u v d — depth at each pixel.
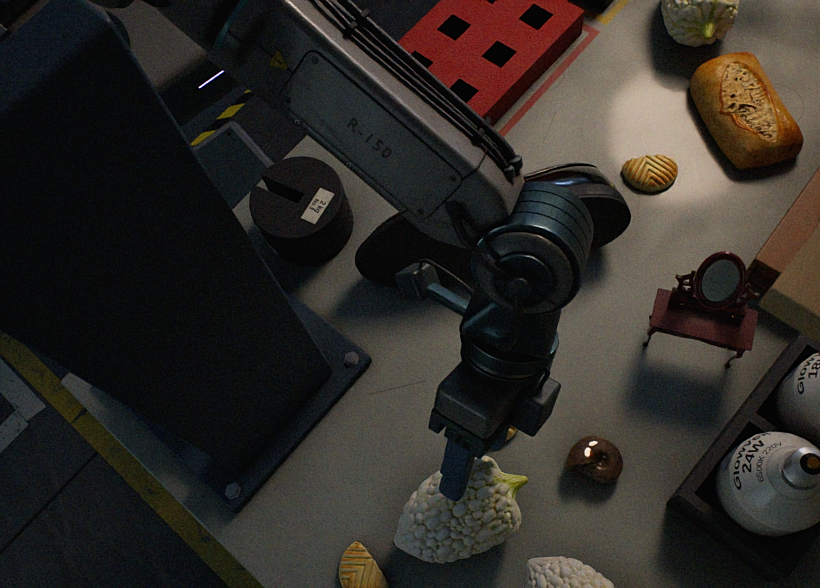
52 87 0.335
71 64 0.336
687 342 0.775
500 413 0.543
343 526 0.746
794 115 0.861
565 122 0.894
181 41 0.917
